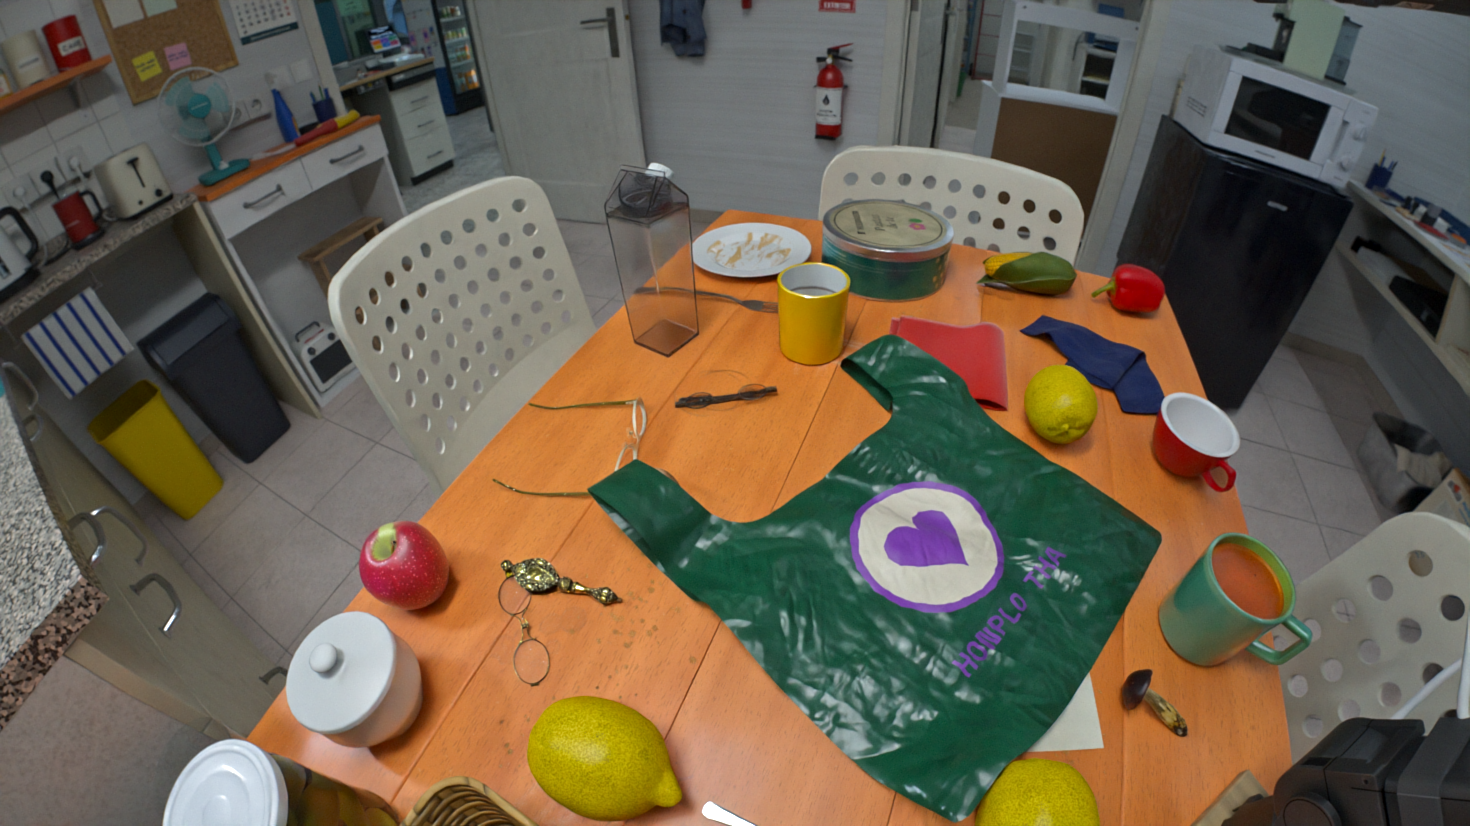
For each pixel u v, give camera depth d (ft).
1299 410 5.462
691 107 7.623
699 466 1.731
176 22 3.237
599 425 1.869
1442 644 0.976
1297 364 6.192
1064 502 1.555
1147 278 2.261
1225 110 3.742
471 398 2.940
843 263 2.418
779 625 1.290
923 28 6.457
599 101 7.414
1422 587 1.080
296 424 5.370
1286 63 3.475
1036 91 7.346
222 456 4.957
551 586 1.373
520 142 8.412
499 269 3.026
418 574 1.228
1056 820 0.778
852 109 6.915
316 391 5.468
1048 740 1.084
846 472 1.663
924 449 1.708
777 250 2.796
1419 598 1.084
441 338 2.719
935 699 1.171
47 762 0.598
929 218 2.544
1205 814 0.879
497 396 3.126
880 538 1.488
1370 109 3.083
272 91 4.415
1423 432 4.401
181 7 3.215
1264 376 5.962
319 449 5.073
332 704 0.901
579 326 3.622
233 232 4.015
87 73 2.508
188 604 2.299
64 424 3.232
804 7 6.165
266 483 4.684
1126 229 6.143
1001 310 2.414
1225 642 1.062
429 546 1.284
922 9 6.095
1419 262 4.864
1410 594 1.116
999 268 2.425
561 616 1.340
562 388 2.018
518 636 1.291
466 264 2.841
